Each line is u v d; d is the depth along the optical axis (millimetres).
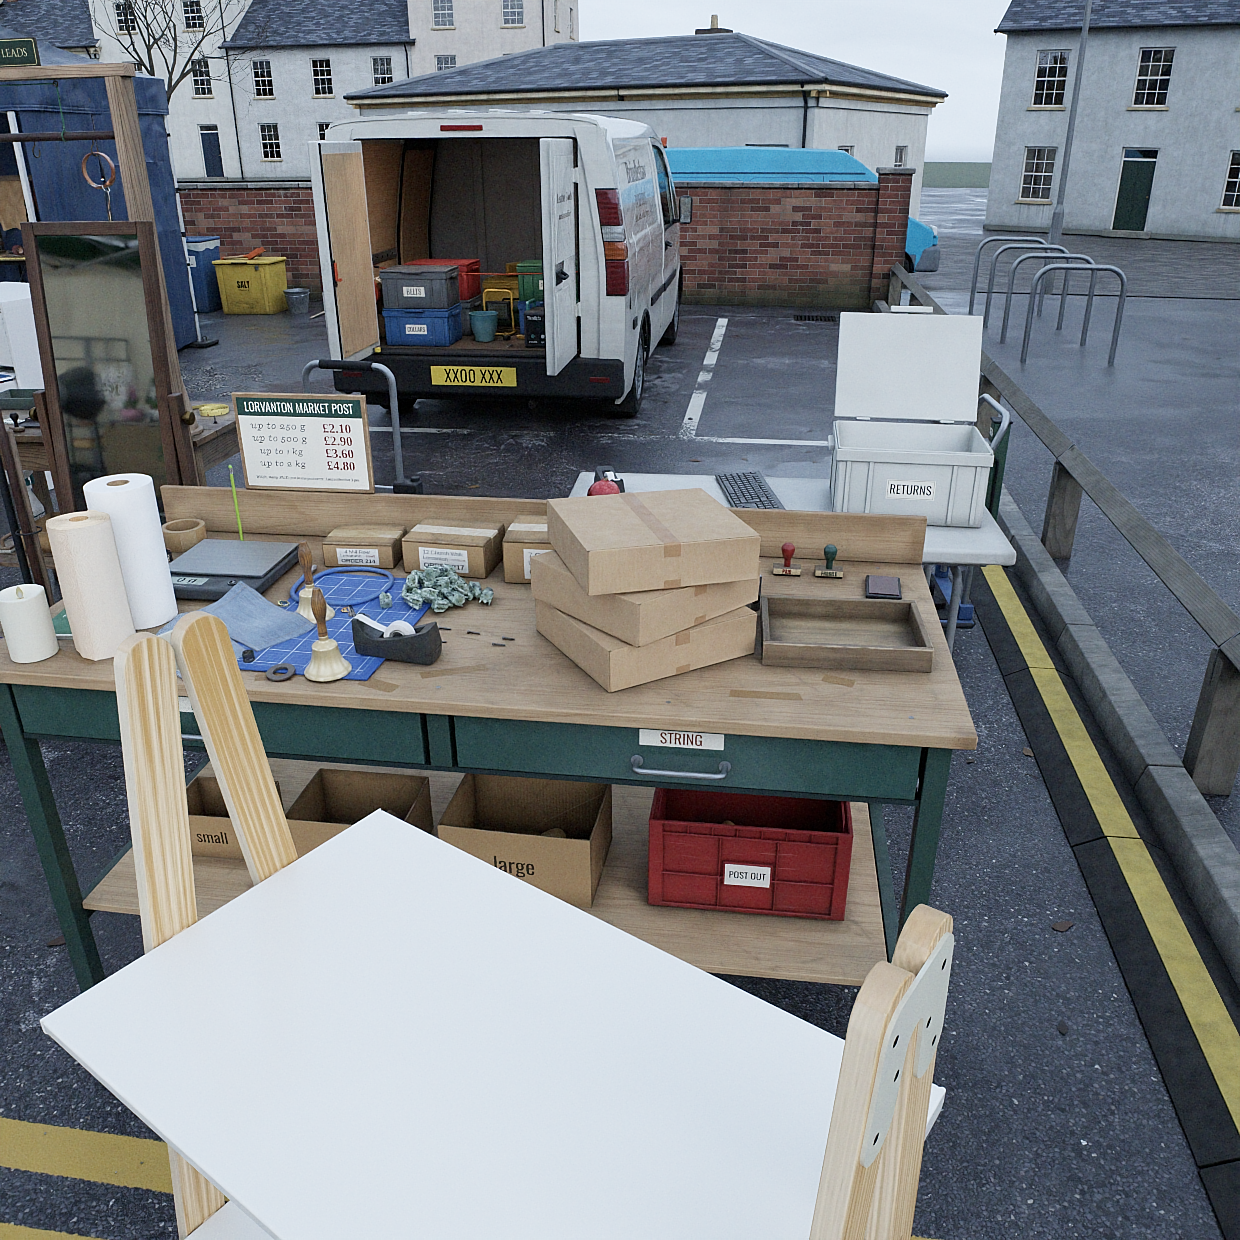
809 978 1974
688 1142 872
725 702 1752
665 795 2348
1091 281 9253
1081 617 3825
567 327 5717
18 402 3949
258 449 2420
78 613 1862
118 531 1930
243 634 1976
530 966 1062
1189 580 3138
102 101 7913
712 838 2060
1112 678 3388
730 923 2103
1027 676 3535
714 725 1702
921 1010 628
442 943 1092
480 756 1824
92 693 1883
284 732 1860
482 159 7564
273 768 2624
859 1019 580
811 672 1849
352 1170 847
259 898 1157
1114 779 2964
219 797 2410
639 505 1914
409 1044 969
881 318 3027
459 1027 988
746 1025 990
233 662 1083
